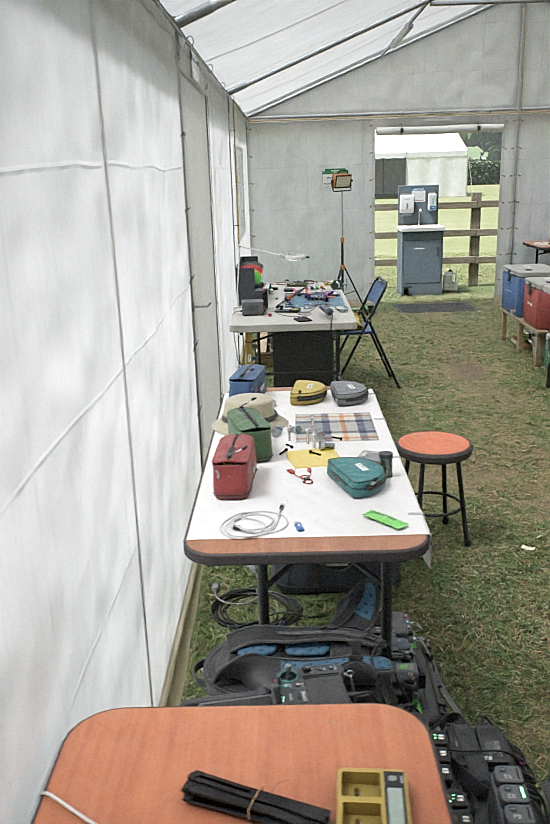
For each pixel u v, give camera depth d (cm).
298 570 312.4
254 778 120.4
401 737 128.0
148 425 230.3
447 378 630.1
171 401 277.4
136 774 122.0
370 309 913.1
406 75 876.2
